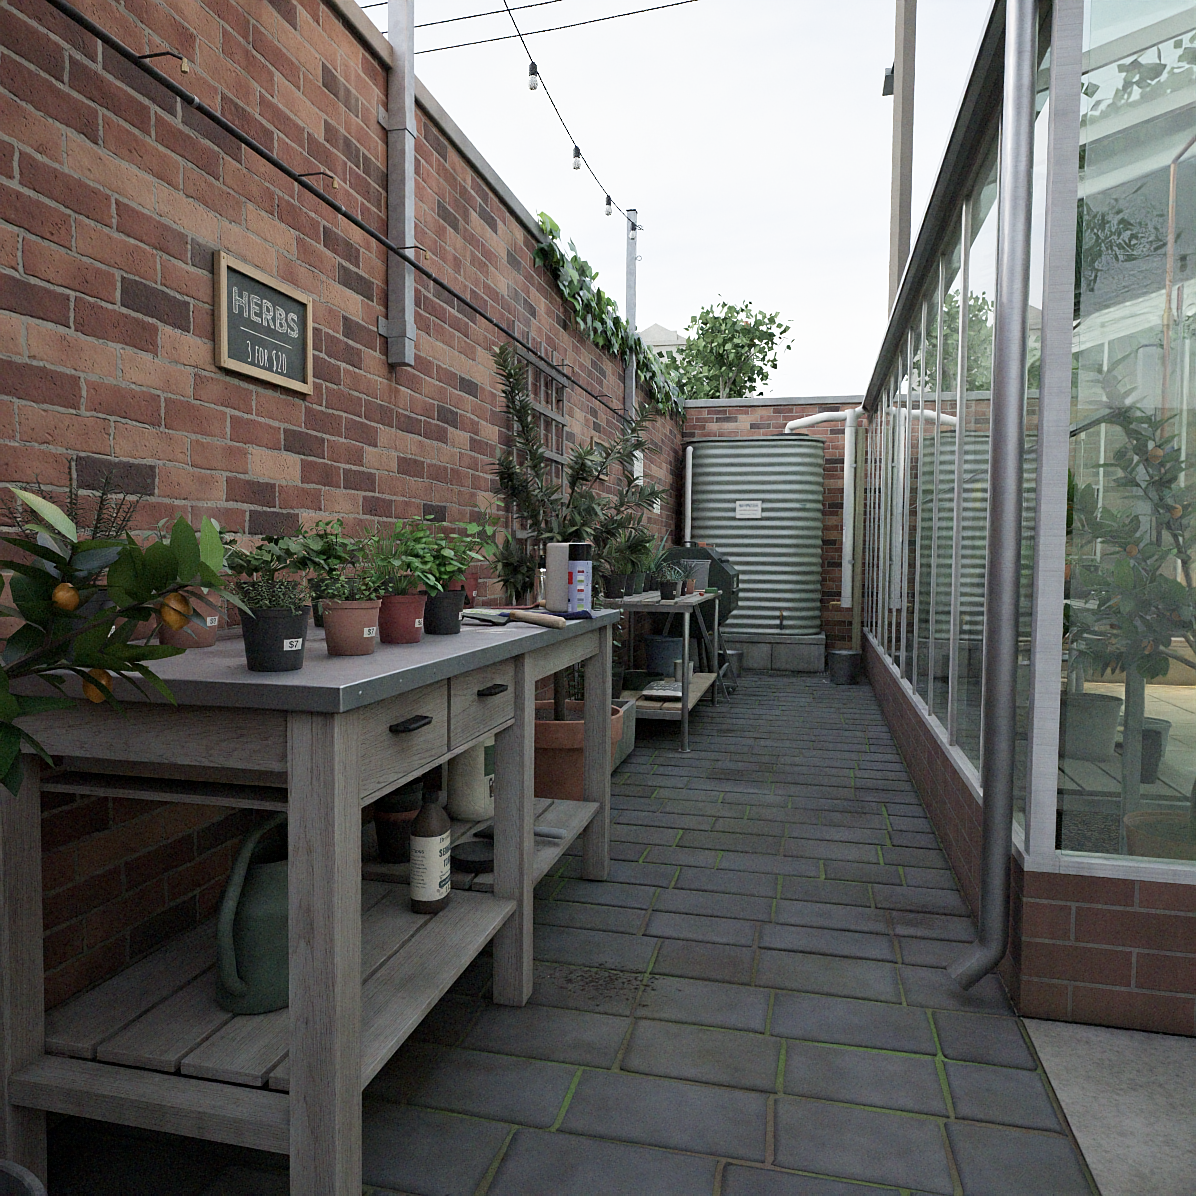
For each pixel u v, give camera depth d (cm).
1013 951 202.7
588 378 507.3
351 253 247.5
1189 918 187.6
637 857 297.6
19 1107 133.9
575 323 477.2
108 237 162.8
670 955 224.4
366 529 215.7
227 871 200.2
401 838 217.0
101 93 160.6
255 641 126.2
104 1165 145.7
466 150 320.8
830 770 420.8
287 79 216.2
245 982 145.7
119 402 166.2
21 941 133.6
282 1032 141.1
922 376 416.5
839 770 421.0
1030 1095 167.5
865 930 241.0
